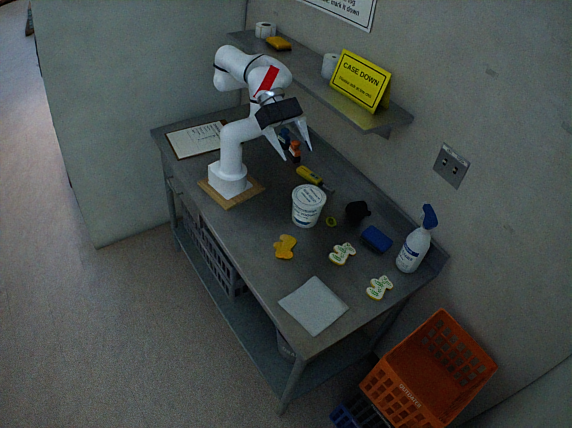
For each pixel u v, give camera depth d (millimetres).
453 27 912
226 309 1866
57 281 2071
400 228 1404
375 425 1319
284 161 1654
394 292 1230
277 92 989
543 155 823
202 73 1912
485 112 943
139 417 1598
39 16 1178
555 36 655
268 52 1417
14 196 2518
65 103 1547
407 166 1295
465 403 1012
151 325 1982
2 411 1401
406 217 1359
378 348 1851
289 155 1662
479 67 899
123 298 2073
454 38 927
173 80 1840
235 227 1361
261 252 1295
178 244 2314
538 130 811
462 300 1257
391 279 1267
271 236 1350
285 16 1547
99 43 1456
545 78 733
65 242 2290
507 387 1140
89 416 1540
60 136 1642
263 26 1494
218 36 1805
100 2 1318
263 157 1659
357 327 1126
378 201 1462
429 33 993
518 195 937
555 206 833
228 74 1169
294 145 1597
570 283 838
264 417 1697
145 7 1467
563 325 882
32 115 3350
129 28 1496
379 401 1235
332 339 1091
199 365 1858
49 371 1658
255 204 1452
